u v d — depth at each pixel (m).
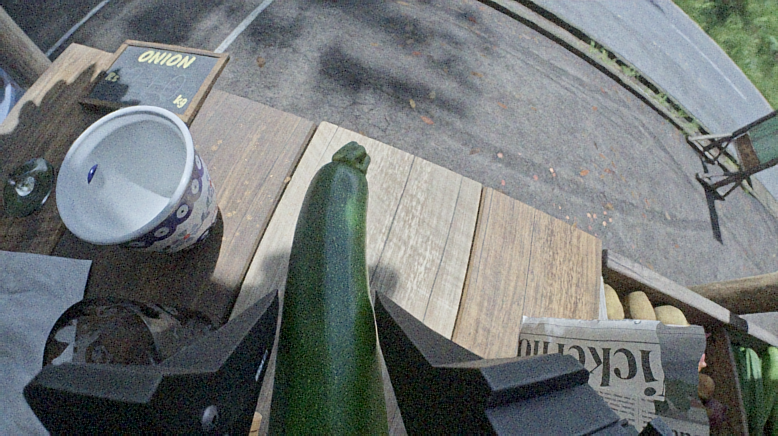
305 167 0.261
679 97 2.292
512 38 1.820
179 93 0.249
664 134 2.008
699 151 2.122
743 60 4.826
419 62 1.491
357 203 0.134
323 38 1.404
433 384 0.068
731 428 0.303
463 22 1.738
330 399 0.087
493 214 0.290
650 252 1.466
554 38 1.956
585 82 1.880
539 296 0.271
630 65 2.142
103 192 0.153
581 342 0.183
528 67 1.734
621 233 1.444
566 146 1.553
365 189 0.142
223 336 0.073
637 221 1.516
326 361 0.094
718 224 1.845
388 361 0.101
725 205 2.002
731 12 4.916
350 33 1.459
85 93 0.221
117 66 0.242
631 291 0.366
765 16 4.423
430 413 0.069
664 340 0.167
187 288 0.205
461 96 1.471
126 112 0.140
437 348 0.078
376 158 0.280
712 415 0.321
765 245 2.098
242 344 0.073
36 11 1.077
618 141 1.736
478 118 1.444
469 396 0.053
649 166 1.757
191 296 0.203
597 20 2.304
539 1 2.063
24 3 1.073
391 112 1.326
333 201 0.128
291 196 0.249
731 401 0.324
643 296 0.344
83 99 0.219
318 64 1.334
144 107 0.143
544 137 1.526
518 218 0.296
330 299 0.107
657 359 0.124
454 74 1.521
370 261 0.246
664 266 1.466
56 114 0.216
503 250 0.279
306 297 0.108
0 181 0.181
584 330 0.185
